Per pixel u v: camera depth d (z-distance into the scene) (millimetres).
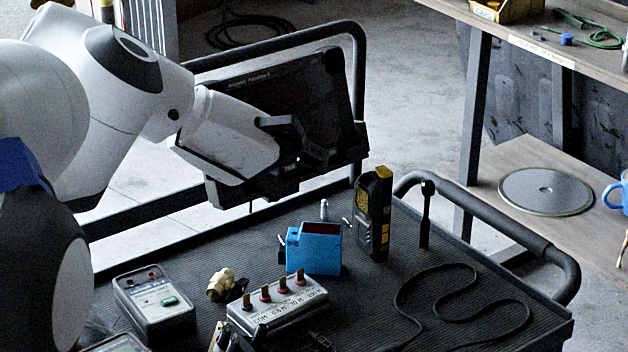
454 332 1387
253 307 1379
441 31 4584
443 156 3555
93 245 3050
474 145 2583
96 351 1246
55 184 868
